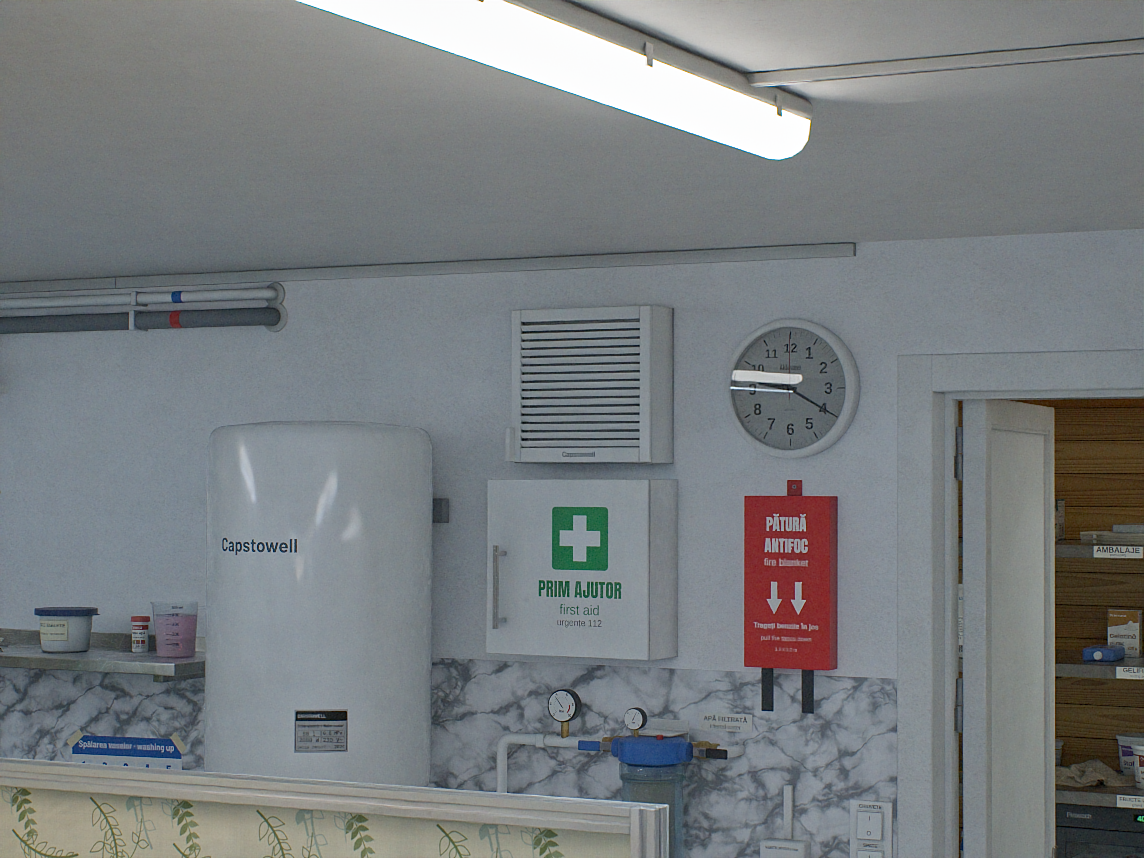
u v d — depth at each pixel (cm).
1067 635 662.9
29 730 506.8
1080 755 660.5
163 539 491.3
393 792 257.0
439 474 459.9
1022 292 405.4
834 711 419.8
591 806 246.0
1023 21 218.2
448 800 253.8
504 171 325.0
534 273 450.8
